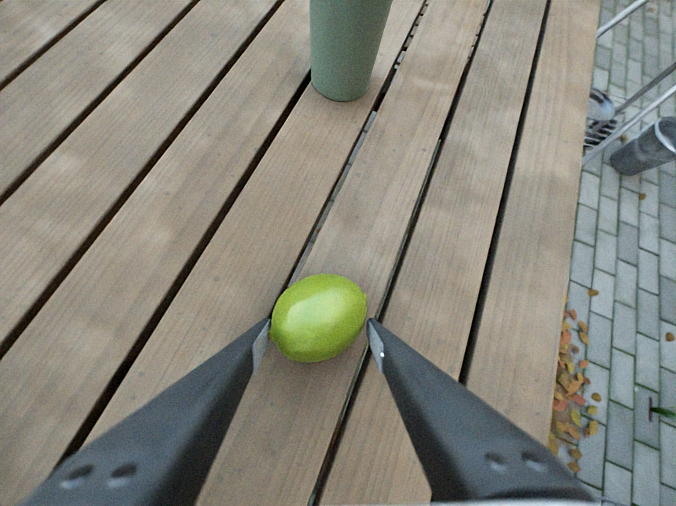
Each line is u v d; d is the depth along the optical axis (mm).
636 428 917
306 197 223
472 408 76
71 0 258
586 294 1051
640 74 1512
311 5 196
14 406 159
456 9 322
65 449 157
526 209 245
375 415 180
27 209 194
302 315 135
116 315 180
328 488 165
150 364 174
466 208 238
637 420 926
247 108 243
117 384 178
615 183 1245
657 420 935
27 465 152
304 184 227
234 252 202
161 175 214
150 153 219
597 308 1039
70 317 177
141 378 171
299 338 134
